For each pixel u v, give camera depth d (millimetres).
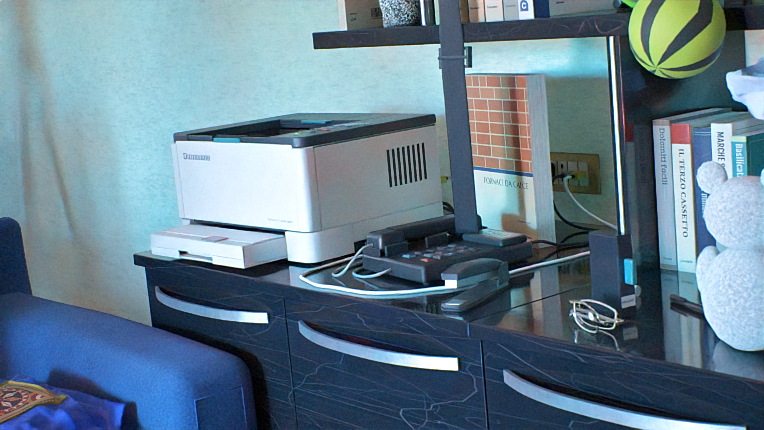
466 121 1961
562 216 2291
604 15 1722
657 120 1793
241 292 2094
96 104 3628
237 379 2044
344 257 2119
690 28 1502
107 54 3524
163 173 3398
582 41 2181
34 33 3863
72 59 3696
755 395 1307
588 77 2185
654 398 1440
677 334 1493
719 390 1342
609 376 1488
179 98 3263
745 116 1776
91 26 3568
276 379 2057
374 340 1833
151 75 3354
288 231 2098
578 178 2206
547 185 2044
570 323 1583
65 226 3935
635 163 1788
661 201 1813
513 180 2077
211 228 2235
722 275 1371
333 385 1934
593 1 1955
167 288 2289
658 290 1709
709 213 1378
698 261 1432
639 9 1538
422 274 1853
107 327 2283
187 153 2272
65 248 3964
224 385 2028
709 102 1885
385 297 1809
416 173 2211
